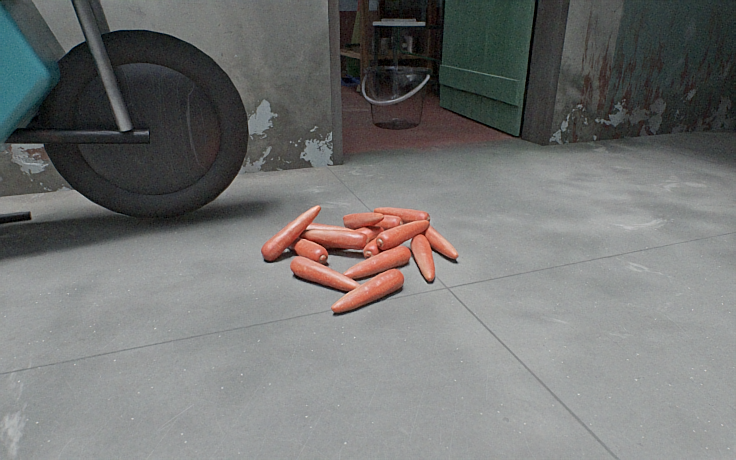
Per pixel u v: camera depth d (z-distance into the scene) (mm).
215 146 1133
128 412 620
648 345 753
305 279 940
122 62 1005
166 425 600
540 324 804
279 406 631
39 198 1358
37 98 909
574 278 948
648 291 904
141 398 643
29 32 905
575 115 1960
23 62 870
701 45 2052
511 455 561
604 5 1817
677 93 2106
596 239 1119
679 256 1039
